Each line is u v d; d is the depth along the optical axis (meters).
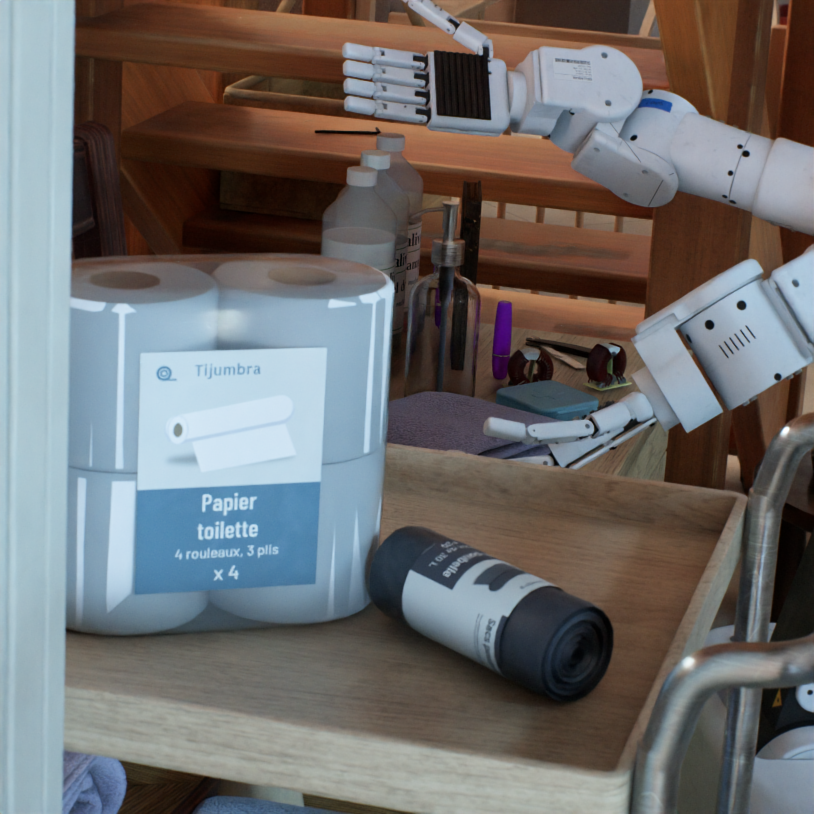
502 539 1.595
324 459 1.404
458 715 1.330
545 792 1.214
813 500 3.570
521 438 1.822
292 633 1.426
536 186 3.199
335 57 2.958
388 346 1.425
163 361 1.356
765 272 3.590
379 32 3.122
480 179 3.217
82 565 1.390
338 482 1.413
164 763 1.270
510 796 1.220
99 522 1.380
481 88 2.462
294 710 1.325
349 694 1.349
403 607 1.412
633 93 2.461
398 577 1.414
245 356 1.369
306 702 1.335
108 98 3.194
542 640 1.327
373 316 1.397
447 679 1.376
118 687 1.340
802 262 1.891
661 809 1.216
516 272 3.507
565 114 2.479
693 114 2.494
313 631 1.431
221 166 3.311
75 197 2.182
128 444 1.367
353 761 1.238
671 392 1.881
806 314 1.875
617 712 1.346
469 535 1.599
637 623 1.471
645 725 1.265
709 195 2.489
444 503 1.656
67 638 1.401
